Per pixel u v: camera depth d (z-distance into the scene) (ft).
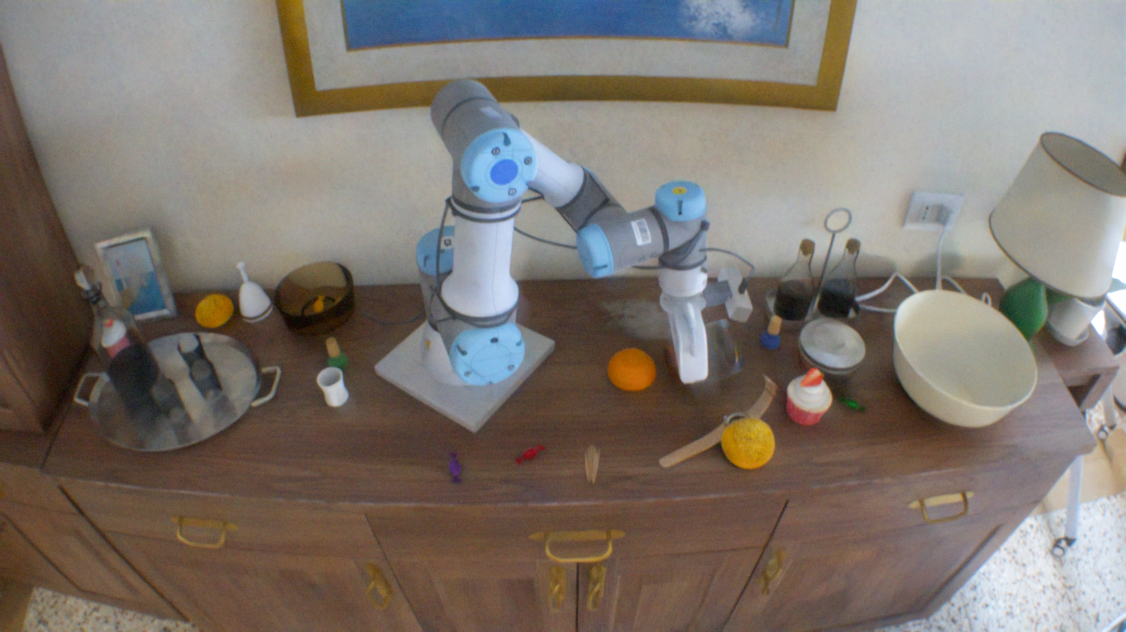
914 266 3.944
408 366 3.223
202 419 2.954
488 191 2.110
